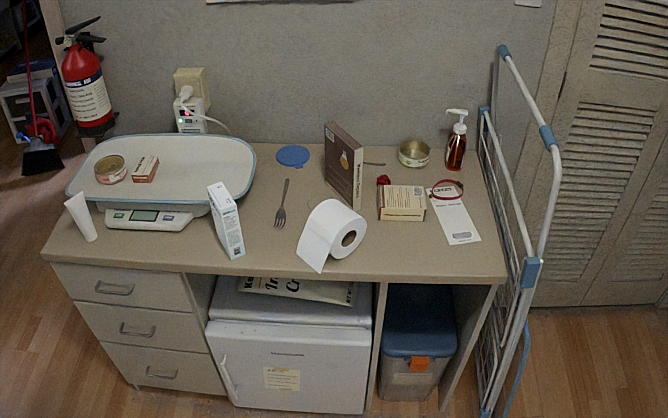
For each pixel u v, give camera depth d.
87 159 1.250
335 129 1.108
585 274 1.736
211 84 1.276
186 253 1.074
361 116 1.325
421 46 1.170
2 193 2.466
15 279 1.999
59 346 1.751
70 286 1.171
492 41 1.143
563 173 1.417
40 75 2.626
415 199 1.145
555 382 1.643
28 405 1.540
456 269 1.038
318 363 1.305
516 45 1.143
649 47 1.106
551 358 1.722
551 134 0.776
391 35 1.156
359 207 1.174
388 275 1.035
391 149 1.360
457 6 1.088
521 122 1.299
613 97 1.215
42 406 1.545
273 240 1.105
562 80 1.195
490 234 1.114
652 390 1.569
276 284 1.317
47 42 4.189
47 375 1.647
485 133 1.303
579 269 1.737
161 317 1.229
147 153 1.262
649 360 1.671
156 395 1.624
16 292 1.943
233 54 1.212
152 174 1.184
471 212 1.170
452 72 1.213
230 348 1.281
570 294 1.824
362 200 1.203
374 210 1.177
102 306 1.221
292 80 1.259
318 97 1.291
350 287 1.317
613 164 1.386
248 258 1.065
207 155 1.251
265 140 1.397
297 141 1.394
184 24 1.155
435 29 1.135
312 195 1.218
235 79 1.264
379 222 1.147
